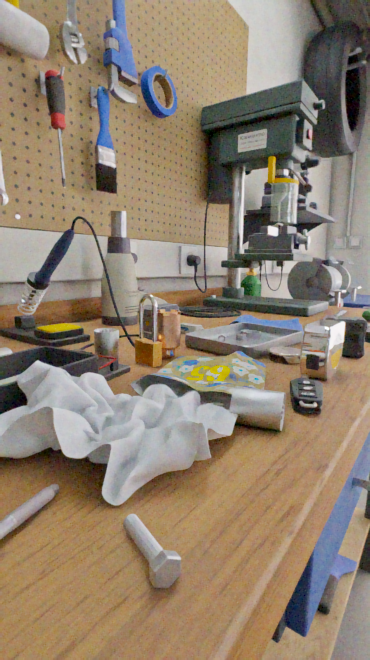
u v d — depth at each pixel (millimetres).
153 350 458
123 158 861
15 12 560
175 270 1041
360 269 2329
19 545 167
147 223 954
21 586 146
